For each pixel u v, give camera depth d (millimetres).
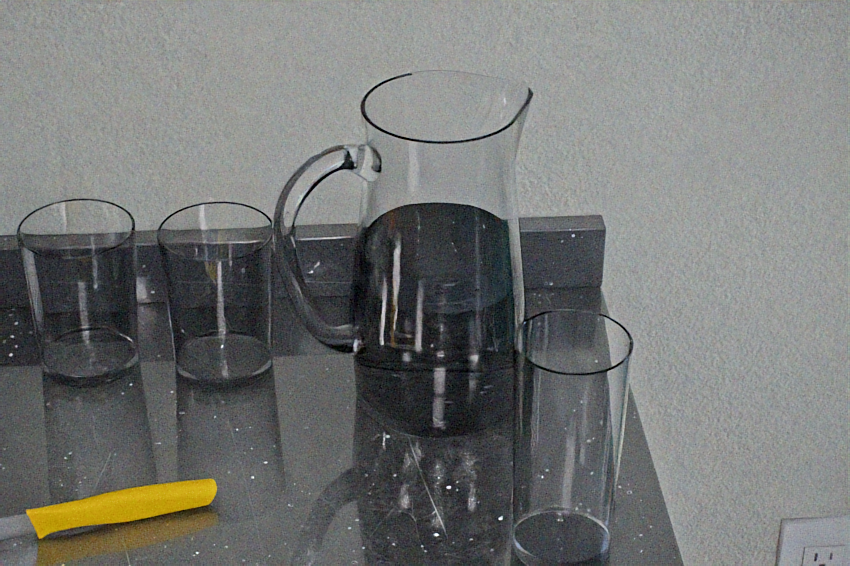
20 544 1100
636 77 1280
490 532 1112
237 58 1249
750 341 1405
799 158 1324
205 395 1229
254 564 1087
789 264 1371
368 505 1133
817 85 1294
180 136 1277
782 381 1428
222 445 1183
